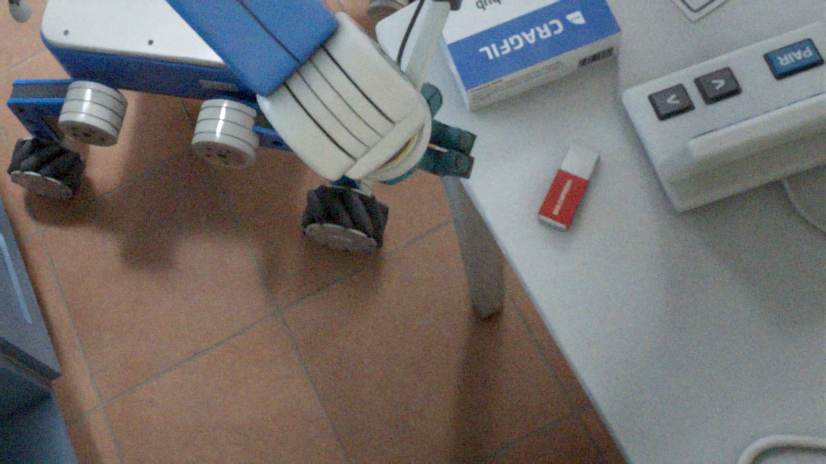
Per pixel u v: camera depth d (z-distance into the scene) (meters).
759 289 0.772
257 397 1.618
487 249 1.308
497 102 0.883
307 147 0.619
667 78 0.830
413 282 1.612
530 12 0.861
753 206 0.795
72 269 1.789
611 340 0.789
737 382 0.754
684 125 0.813
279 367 1.625
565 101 0.866
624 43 0.870
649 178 0.824
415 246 1.632
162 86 1.572
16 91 1.672
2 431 1.539
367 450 1.542
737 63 0.818
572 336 0.798
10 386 1.463
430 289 1.601
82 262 1.789
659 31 0.865
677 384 0.765
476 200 0.860
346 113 0.613
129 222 1.790
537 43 0.849
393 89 0.609
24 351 1.444
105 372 1.704
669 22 0.865
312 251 1.677
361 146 0.627
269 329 1.651
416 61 0.685
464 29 0.872
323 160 0.623
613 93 0.857
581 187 0.825
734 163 0.792
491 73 0.851
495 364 1.534
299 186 1.724
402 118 0.631
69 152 1.785
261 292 1.677
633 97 0.832
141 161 1.827
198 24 0.609
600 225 0.822
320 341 1.621
